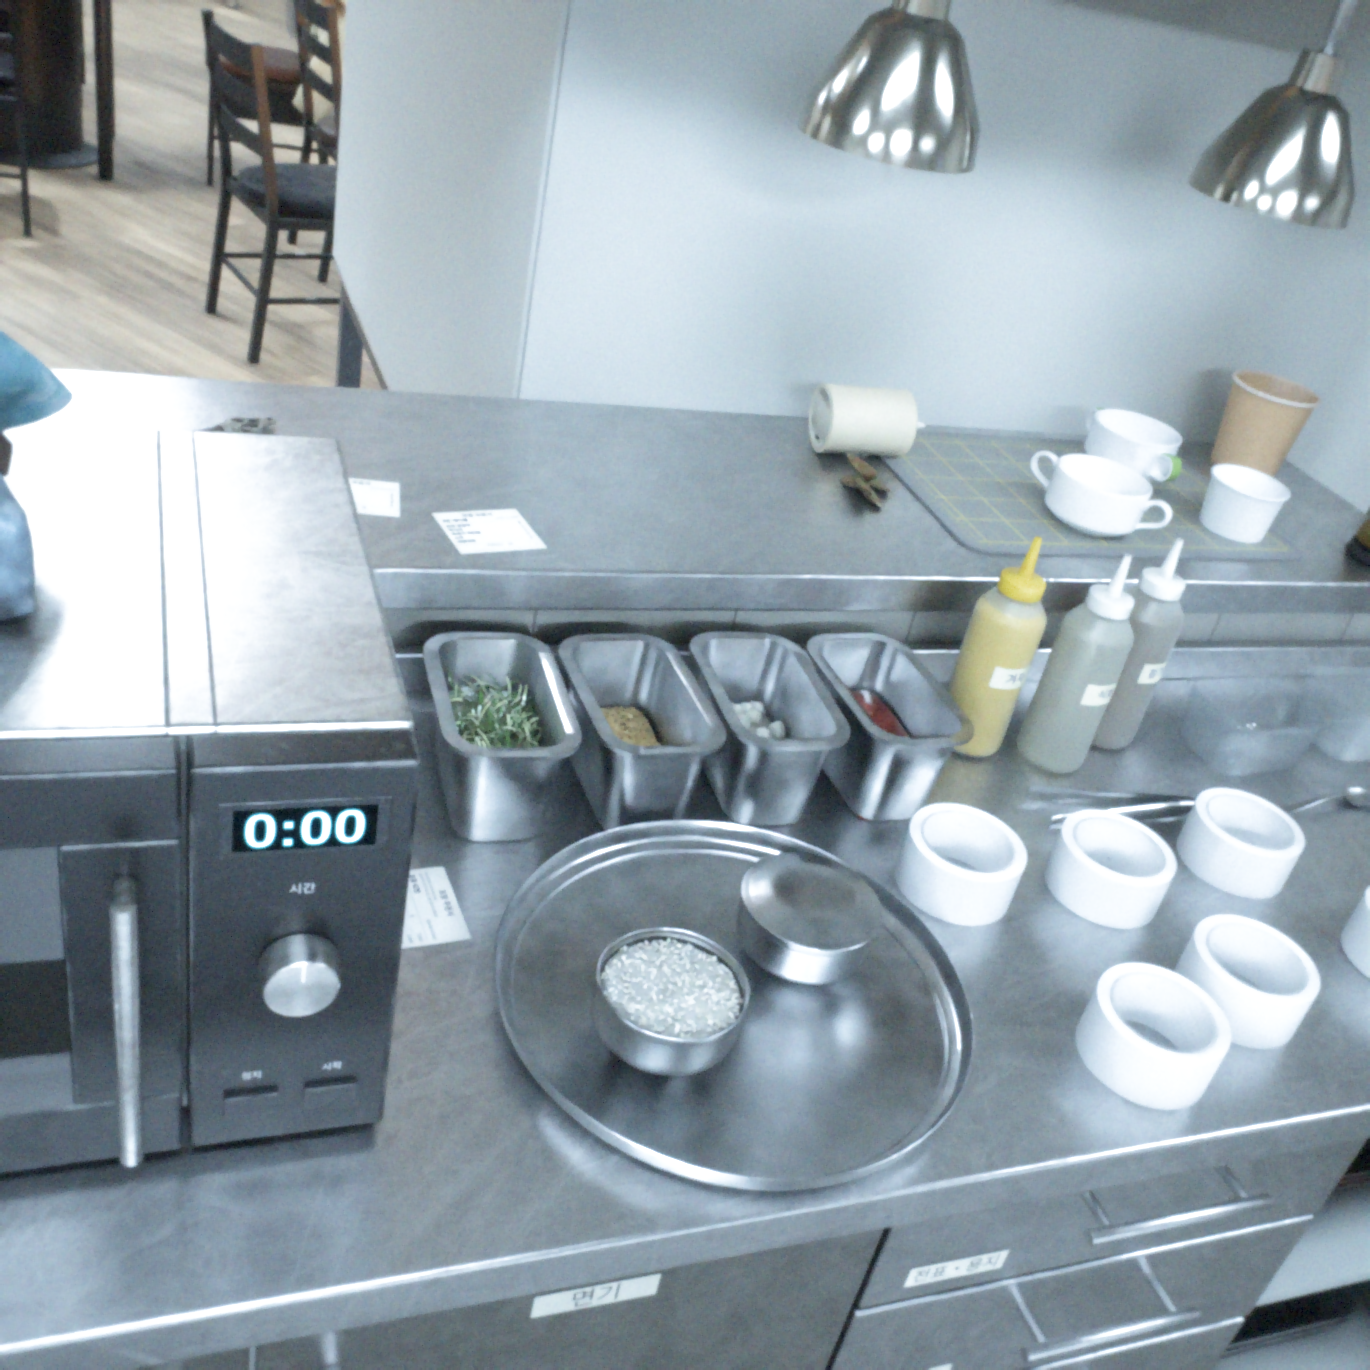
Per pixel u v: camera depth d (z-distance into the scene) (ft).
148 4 26.365
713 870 3.671
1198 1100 3.327
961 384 5.635
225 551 2.702
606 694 4.020
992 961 3.604
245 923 2.348
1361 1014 3.726
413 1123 2.818
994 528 4.730
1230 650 5.181
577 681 3.720
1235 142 4.219
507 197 4.960
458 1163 2.759
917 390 5.574
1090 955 3.705
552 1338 2.983
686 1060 2.947
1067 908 3.858
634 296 4.917
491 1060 2.995
